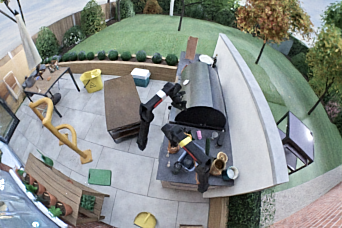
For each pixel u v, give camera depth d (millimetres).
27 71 2080
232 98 1258
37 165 764
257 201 831
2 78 1002
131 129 1940
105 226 994
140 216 1281
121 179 1579
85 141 1855
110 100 1913
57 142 1719
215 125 1173
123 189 1493
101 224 1006
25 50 955
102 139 1931
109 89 2073
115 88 2099
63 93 2510
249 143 819
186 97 1114
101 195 1162
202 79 1194
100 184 1451
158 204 1424
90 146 1816
